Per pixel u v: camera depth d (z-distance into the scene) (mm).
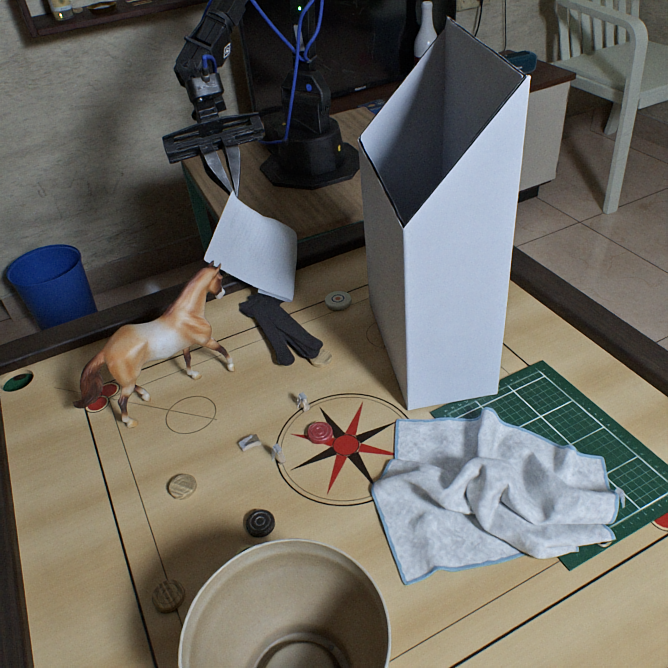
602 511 609
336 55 1912
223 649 531
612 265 2083
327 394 811
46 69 1766
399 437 743
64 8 1591
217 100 950
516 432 729
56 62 1767
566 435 724
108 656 578
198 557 648
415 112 776
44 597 628
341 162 1281
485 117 644
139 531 677
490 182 593
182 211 2194
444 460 710
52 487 733
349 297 952
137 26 1811
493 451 709
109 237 2124
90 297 1983
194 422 793
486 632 566
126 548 663
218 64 1003
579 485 668
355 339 889
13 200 1918
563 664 540
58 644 590
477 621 574
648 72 2218
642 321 1859
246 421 787
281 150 1254
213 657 519
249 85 1846
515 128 563
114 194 2050
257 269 958
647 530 628
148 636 589
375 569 621
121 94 1892
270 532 661
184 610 605
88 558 657
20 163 1869
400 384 793
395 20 1937
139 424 798
